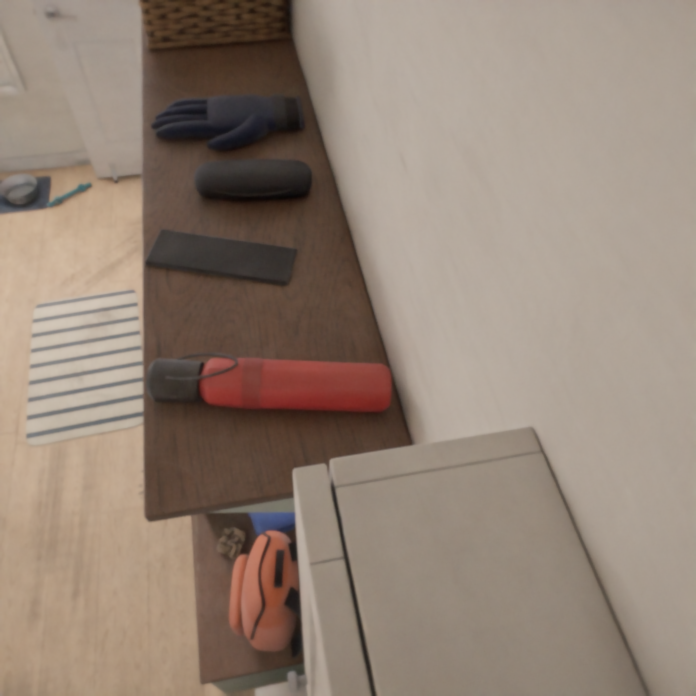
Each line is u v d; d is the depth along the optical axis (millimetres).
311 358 643
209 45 1015
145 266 714
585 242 249
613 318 237
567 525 289
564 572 275
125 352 2696
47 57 2947
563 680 249
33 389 2567
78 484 2331
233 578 1569
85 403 2535
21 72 2982
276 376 570
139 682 1943
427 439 537
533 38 267
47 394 2555
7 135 3241
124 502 2295
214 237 736
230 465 567
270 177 760
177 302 683
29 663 1965
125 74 2934
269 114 858
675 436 211
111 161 3316
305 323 671
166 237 734
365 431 593
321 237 753
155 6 949
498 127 313
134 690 1929
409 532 284
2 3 2716
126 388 2585
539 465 307
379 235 611
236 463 569
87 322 2788
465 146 360
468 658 253
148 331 657
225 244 730
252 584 1389
